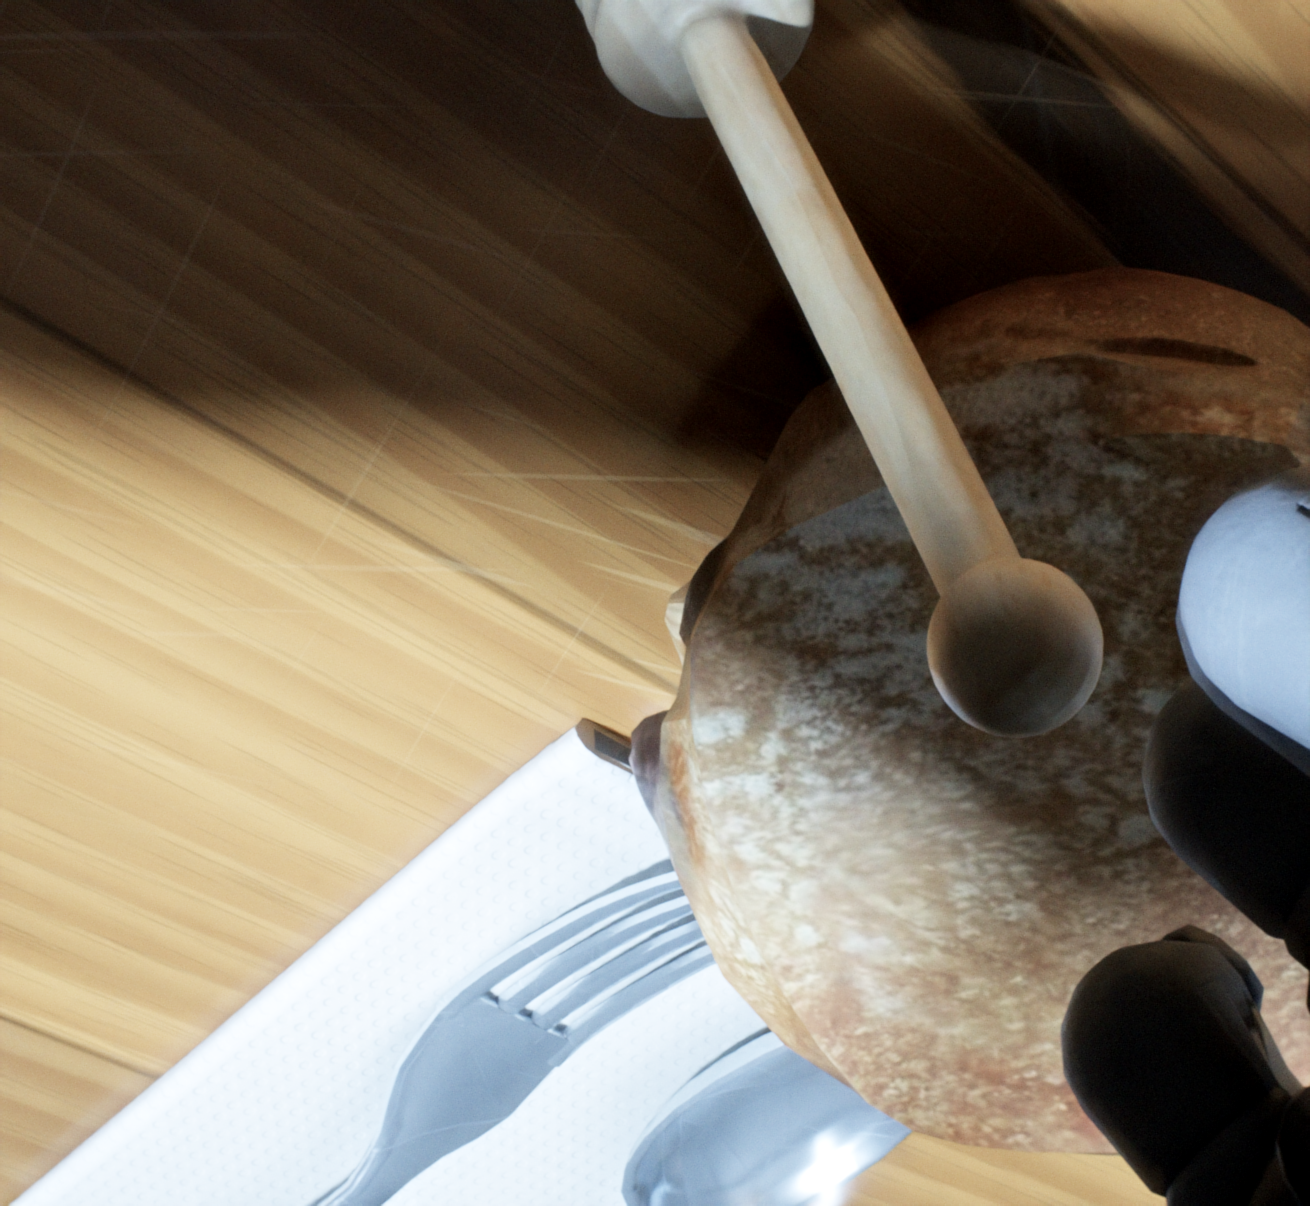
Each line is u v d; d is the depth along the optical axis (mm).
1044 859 283
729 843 296
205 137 267
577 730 337
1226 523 127
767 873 296
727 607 286
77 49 256
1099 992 175
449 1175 395
